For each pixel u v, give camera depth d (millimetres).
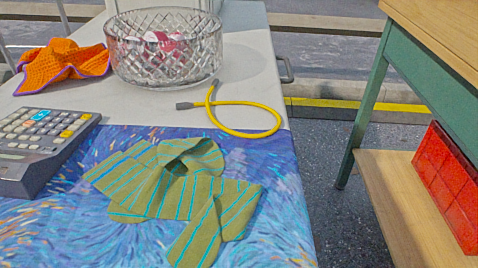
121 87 618
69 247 328
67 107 551
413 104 1999
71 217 359
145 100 581
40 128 467
